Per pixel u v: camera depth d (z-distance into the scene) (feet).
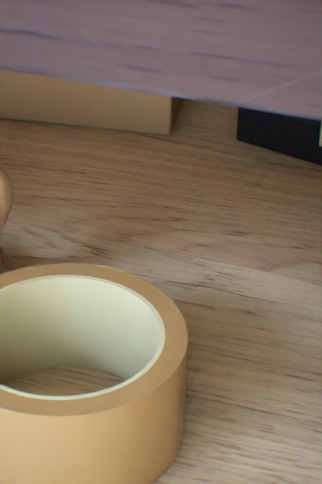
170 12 0.656
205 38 0.657
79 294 1.637
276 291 1.878
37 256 1.952
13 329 1.638
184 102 2.463
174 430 1.512
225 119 2.399
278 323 1.805
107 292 1.621
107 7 0.667
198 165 2.230
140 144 2.299
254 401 1.647
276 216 2.076
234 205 2.106
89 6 0.670
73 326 1.668
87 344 1.682
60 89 2.317
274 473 1.525
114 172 2.201
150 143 2.303
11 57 0.705
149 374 1.446
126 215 2.070
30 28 0.690
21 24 0.691
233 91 0.668
